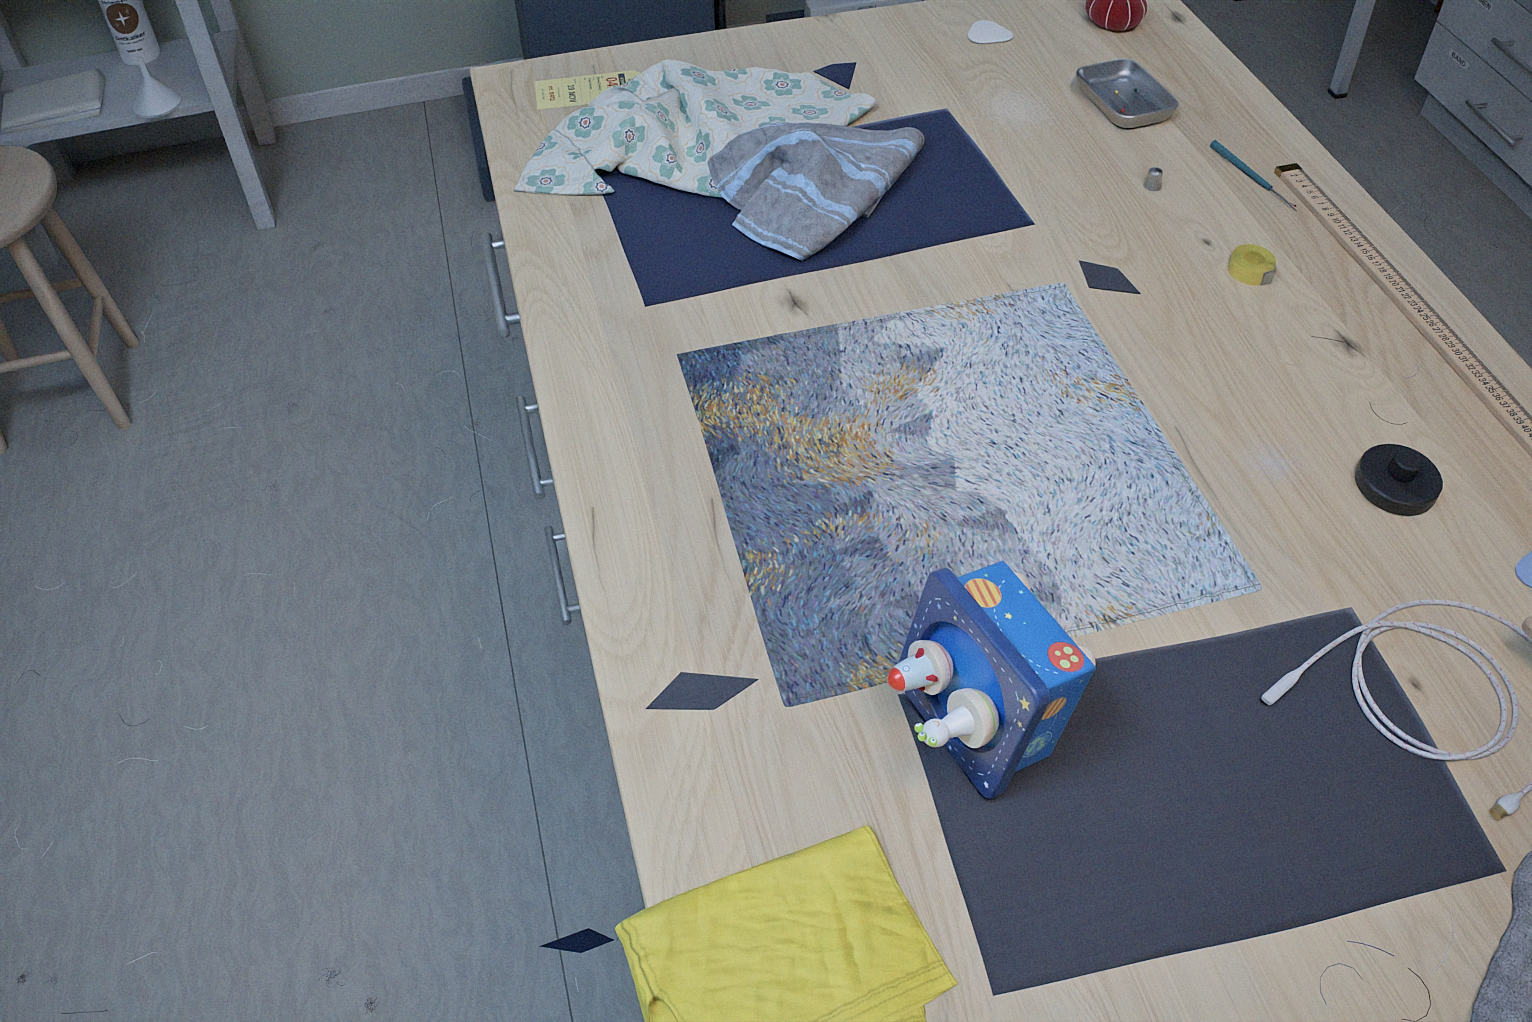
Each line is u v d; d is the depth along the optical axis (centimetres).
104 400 230.3
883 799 85.3
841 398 109.9
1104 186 129.7
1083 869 81.6
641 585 97.4
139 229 276.4
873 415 108.5
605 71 145.7
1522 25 254.3
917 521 100.8
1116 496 102.2
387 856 179.2
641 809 85.1
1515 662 91.2
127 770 188.5
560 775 187.3
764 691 91.0
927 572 97.5
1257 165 132.0
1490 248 264.7
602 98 140.0
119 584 211.7
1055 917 79.5
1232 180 130.3
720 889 80.1
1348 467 104.0
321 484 225.7
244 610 207.8
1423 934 78.1
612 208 128.2
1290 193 128.8
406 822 182.6
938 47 148.0
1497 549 98.1
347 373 244.4
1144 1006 75.8
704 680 91.5
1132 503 101.7
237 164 261.9
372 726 193.2
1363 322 115.7
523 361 245.5
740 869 82.2
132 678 199.3
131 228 276.7
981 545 99.1
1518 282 257.3
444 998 165.8
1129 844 82.7
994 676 81.4
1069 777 86.0
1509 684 89.5
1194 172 131.2
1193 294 118.5
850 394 110.2
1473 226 269.7
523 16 255.6
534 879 176.7
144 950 170.1
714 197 129.2
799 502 102.3
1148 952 77.8
